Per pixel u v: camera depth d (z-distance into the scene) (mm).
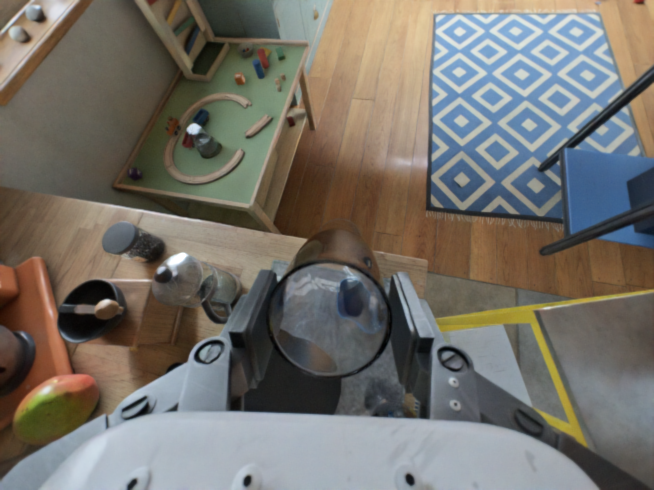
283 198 1678
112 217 651
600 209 1215
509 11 2105
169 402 69
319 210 1621
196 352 79
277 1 1392
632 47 1845
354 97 1932
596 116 1184
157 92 1263
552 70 1834
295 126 1668
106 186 1102
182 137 1200
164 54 1264
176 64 1342
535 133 1660
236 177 1087
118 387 504
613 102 1106
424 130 1762
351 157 1741
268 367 464
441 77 1912
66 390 421
